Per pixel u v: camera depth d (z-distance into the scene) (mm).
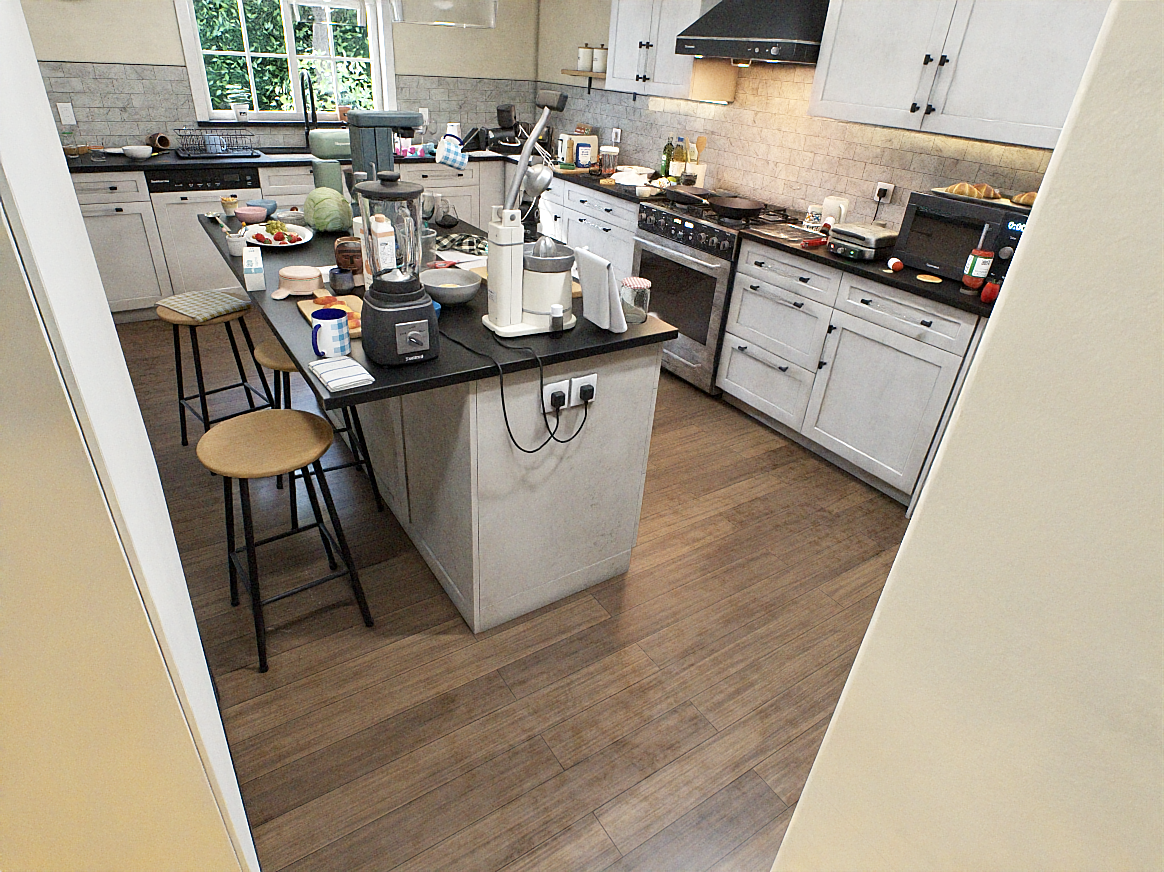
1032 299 182
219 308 2504
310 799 1586
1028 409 190
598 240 4123
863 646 261
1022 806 219
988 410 199
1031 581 200
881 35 2650
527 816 1586
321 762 1670
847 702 274
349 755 1692
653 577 2352
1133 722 185
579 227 4261
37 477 352
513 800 1618
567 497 2019
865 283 2676
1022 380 189
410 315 1528
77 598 393
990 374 196
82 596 394
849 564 2482
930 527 224
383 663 1951
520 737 1769
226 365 3615
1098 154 162
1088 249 169
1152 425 166
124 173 3645
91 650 412
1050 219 174
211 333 3982
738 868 1512
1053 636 198
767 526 2656
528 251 1839
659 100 4228
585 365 1817
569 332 1836
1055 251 175
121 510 391
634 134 4498
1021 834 222
